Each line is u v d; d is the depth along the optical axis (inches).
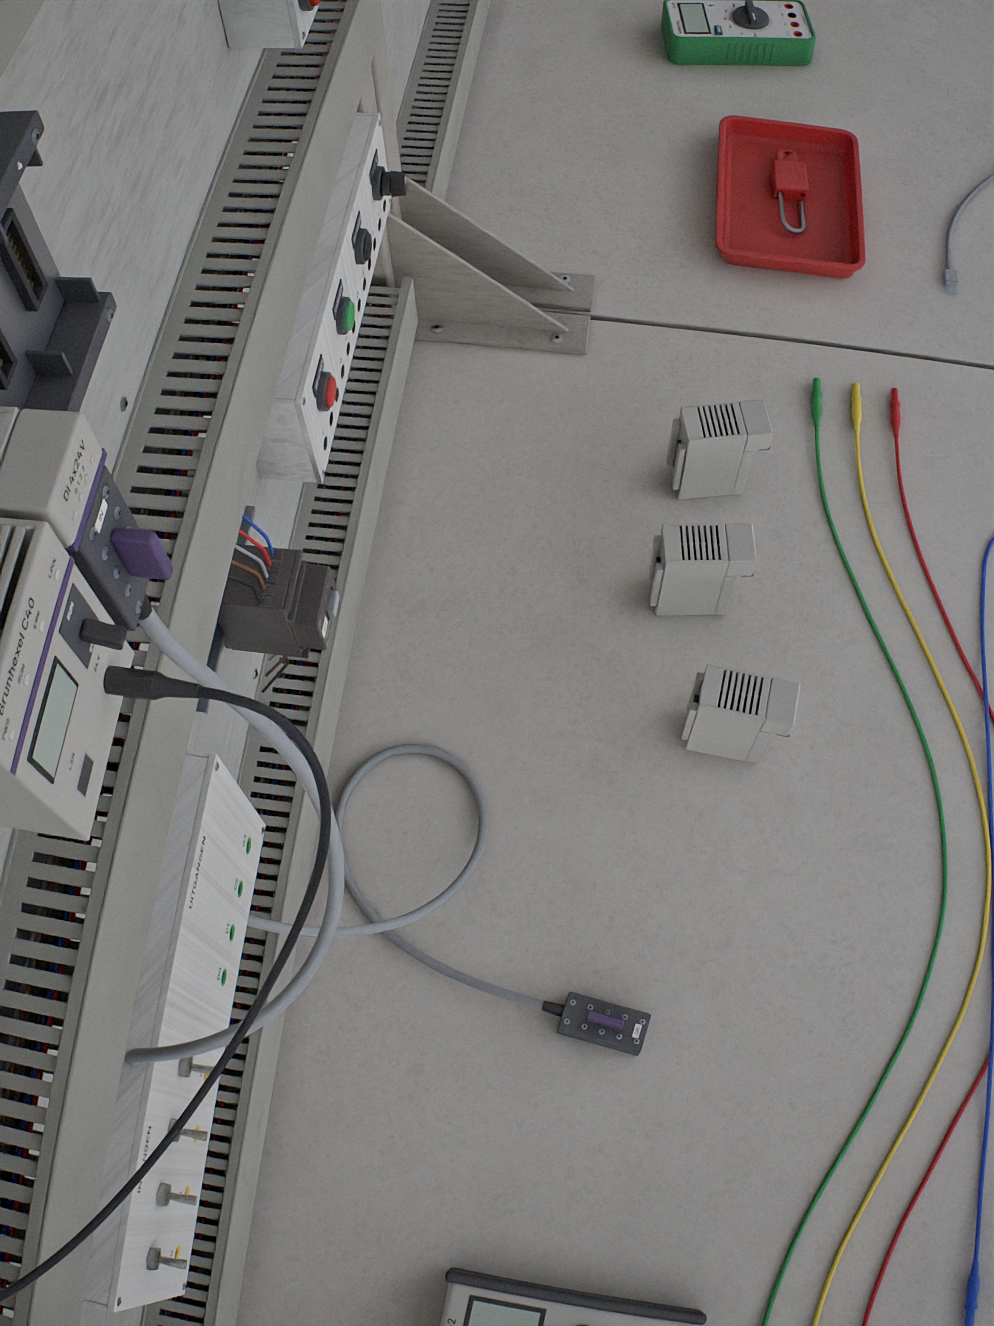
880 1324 34.13
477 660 43.89
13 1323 18.64
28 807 15.83
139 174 24.65
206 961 29.59
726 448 43.44
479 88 56.06
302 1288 35.20
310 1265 35.51
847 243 51.32
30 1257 19.16
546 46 57.31
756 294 50.41
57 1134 20.12
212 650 33.91
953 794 41.36
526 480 46.86
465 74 52.30
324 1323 34.72
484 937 39.86
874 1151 36.50
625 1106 37.46
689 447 43.14
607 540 45.73
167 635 19.81
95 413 24.39
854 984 38.81
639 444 47.42
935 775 41.51
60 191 21.17
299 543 41.50
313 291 34.82
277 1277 35.35
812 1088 37.46
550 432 47.73
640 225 52.10
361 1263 35.53
